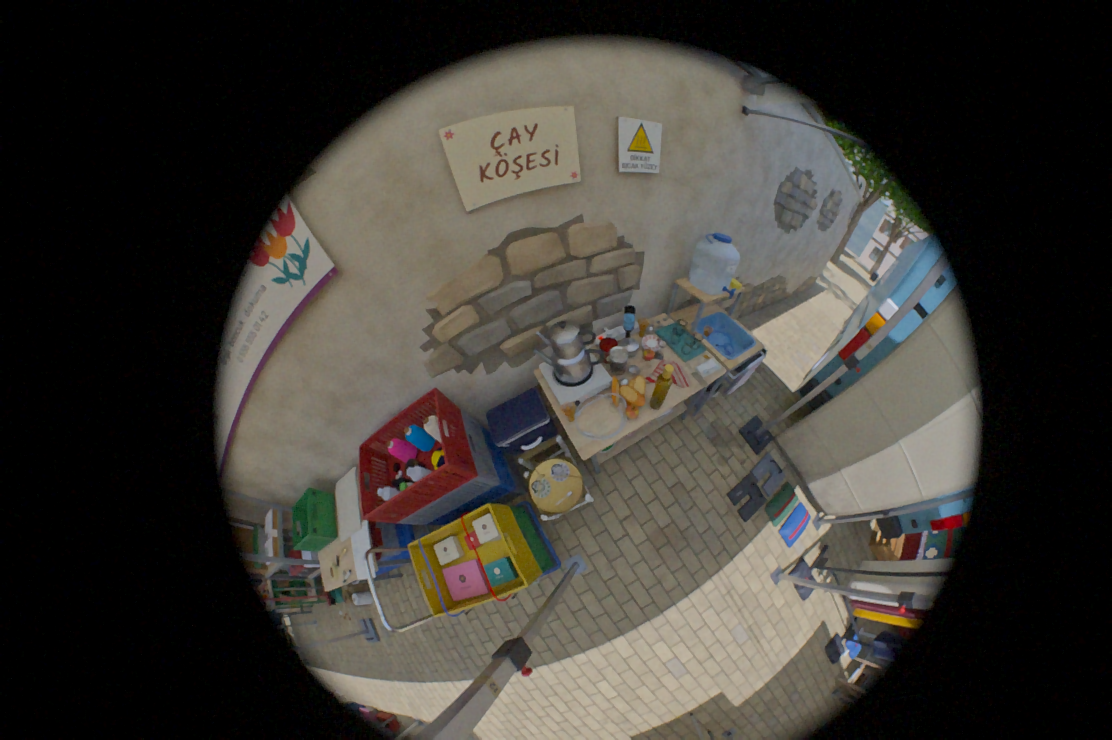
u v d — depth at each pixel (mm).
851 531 966
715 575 1067
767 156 424
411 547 730
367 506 578
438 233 399
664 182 554
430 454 861
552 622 992
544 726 520
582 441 887
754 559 1072
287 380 279
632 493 1363
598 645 908
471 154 244
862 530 931
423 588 631
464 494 896
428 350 709
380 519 606
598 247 743
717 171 527
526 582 680
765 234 1027
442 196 313
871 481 602
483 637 905
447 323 672
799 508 1128
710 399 1638
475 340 809
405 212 284
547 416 1018
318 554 512
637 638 919
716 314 1220
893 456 452
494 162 296
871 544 814
